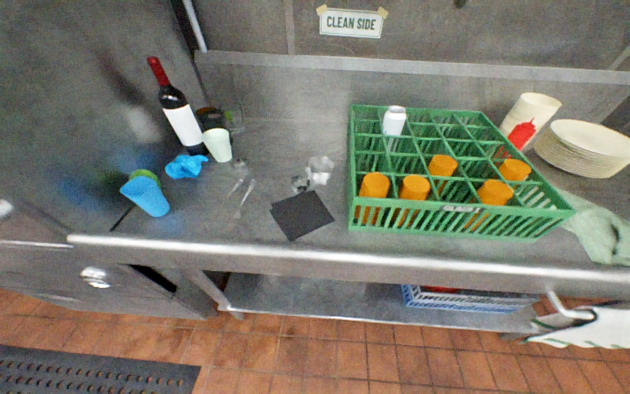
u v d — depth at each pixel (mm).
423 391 1009
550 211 464
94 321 1165
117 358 1057
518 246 551
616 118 920
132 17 568
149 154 648
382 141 668
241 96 902
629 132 962
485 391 1015
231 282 1080
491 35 738
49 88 414
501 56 781
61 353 1063
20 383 980
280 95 889
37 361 1035
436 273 452
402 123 669
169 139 722
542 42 743
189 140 705
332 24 740
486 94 836
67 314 1184
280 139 860
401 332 1171
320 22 738
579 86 795
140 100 606
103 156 519
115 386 982
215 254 452
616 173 772
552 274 434
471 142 667
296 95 885
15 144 374
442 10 698
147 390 976
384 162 620
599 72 780
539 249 547
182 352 1083
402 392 1004
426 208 482
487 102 858
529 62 789
